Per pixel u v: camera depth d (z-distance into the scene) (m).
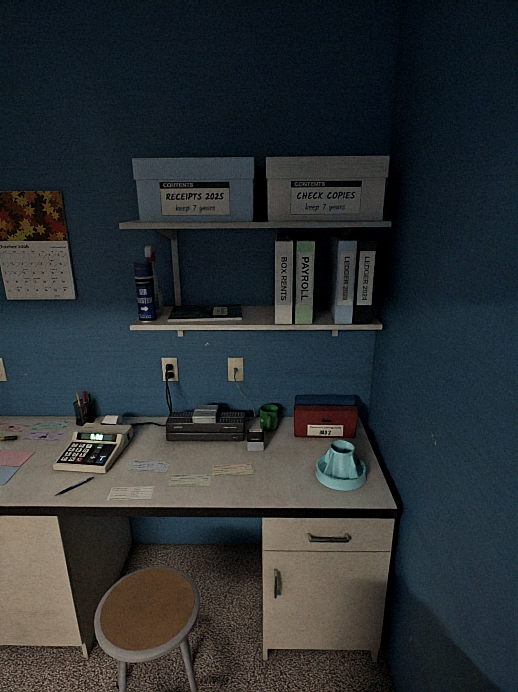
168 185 1.441
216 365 1.954
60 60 1.578
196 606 1.379
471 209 1.003
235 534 2.260
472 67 0.998
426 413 1.289
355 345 1.910
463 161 1.044
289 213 1.463
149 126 1.643
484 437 0.945
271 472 1.616
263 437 1.736
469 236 1.014
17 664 1.699
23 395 2.022
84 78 1.595
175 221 1.479
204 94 1.605
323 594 1.562
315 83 1.586
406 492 1.475
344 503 1.449
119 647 1.252
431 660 1.252
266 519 1.459
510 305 0.843
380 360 1.811
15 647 1.763
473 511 0.995
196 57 1.567
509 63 0.846
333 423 1.815
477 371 0.976
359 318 1.560
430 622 1.259
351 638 1.630
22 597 1.595
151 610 1.363
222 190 1.443
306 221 1.468
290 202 1.451
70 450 1.687
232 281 1.829
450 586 1.121
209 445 1.796
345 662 1.696
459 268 1.066
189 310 1.733
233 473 1.610
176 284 1.826
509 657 0.848
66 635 1.654
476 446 0.981
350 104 1.606
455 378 1.090
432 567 1.243
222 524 2.241
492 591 0.912
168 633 1.291
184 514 1.445
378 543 1.483
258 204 1.727
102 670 1.674
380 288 1.810
